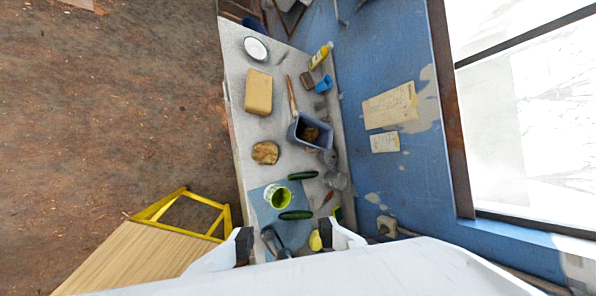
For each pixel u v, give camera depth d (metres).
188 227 0.983
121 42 0.865
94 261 0.358
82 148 0.747
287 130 0.611
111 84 0.827
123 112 0.846
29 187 0.651
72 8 0.766
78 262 0.711
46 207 0.672
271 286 0.052
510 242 0.340
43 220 0.665
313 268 0.059
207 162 1.084
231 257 0.087
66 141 0.720
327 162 0.670
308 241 0.635
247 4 1.351
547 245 0.304
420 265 0.059
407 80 0.474
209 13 1.184
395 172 0.548
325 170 0.745
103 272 0.365
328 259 0.063
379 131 0.580
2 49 0.641
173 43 1.020
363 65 0.601
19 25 0.670
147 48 0.934
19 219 0.631
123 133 0.839
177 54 1.028
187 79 1.052
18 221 0.629
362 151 0.663
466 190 0.424
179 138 0.994
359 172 0.695
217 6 1.139
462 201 0.435
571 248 0.290
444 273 0.055
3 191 0.615
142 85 0.905
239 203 1.199
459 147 0.425
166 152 0.947
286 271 0.058
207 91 1.125
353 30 0.619
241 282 0.053
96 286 0.357
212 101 1.141
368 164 0.645
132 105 0.871
